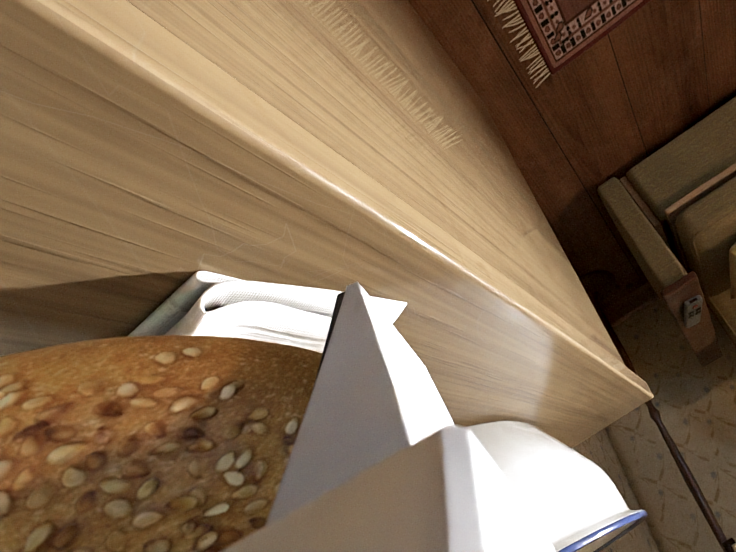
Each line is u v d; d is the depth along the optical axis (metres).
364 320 0.056
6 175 0.097
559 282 0.440
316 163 0.125
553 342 0.270
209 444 0.052
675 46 1.160
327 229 0.136
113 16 0.094
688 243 1.158
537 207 0.656
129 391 0.052
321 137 0.164
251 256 0.133
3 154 0.095
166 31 0.105
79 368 0.052
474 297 0.195
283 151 0.115
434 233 0.172
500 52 0.966
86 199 0.106
